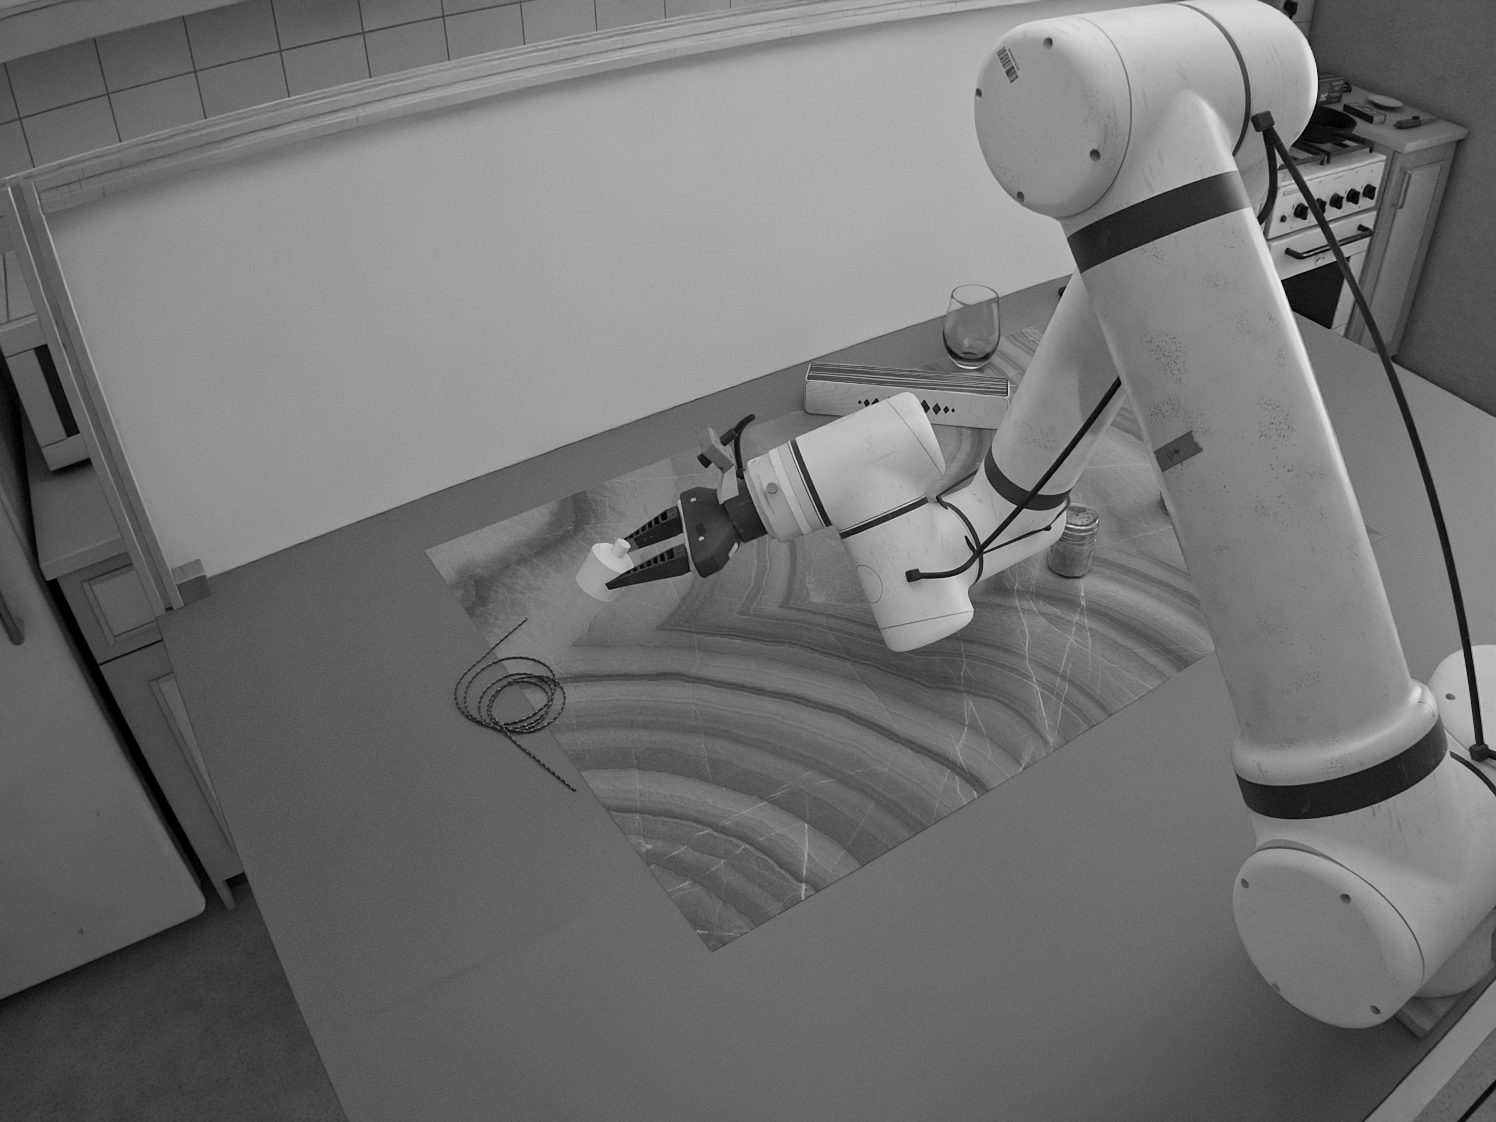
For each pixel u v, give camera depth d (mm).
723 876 1102
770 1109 916
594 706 1277
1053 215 776
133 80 1715
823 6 1486
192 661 1326
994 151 791
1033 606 1405
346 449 1476
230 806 1156
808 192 1692
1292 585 751
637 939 1046
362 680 1306
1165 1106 908
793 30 1481
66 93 1662
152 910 1846
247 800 1164
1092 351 1032
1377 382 1842
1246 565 762
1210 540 777
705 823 1152
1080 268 798
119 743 1676
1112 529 1524
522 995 998
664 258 1610
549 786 1188
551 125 1404
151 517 1357
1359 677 753
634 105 1455
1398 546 1497
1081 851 1121
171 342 1264
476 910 1068
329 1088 1762
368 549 1494
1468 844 774
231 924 2003
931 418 1715
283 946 1027
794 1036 970
